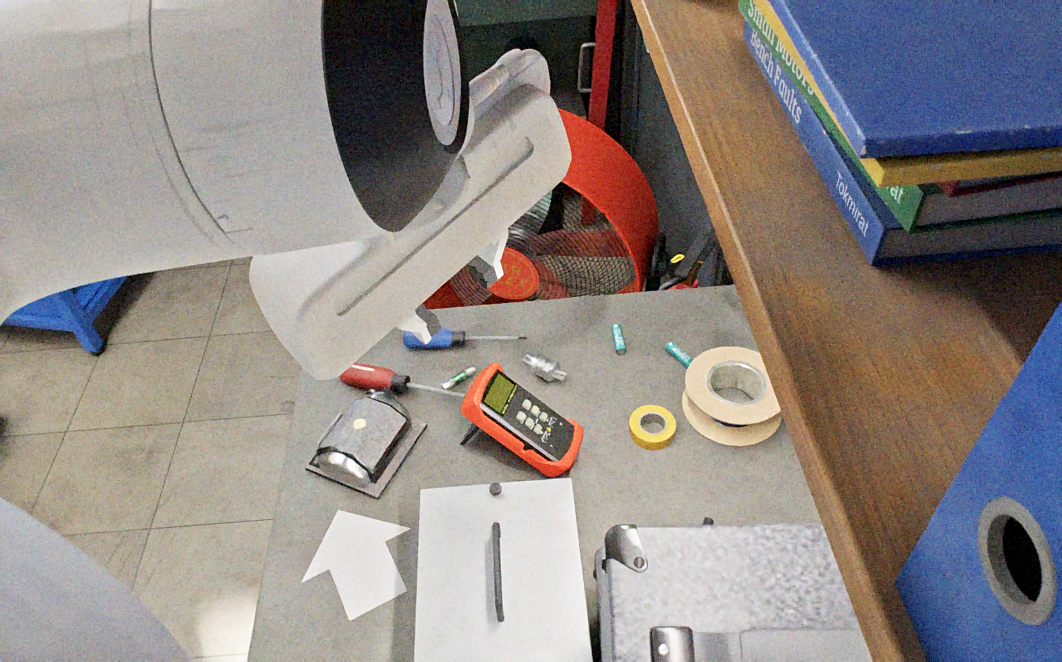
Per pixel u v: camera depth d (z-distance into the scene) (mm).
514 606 779
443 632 766
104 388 2290
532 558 814
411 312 456
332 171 216
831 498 256
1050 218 315
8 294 229
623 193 1742
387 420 996
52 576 82
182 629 1760
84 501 2019
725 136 400
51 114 212
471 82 405
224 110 207
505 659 743
